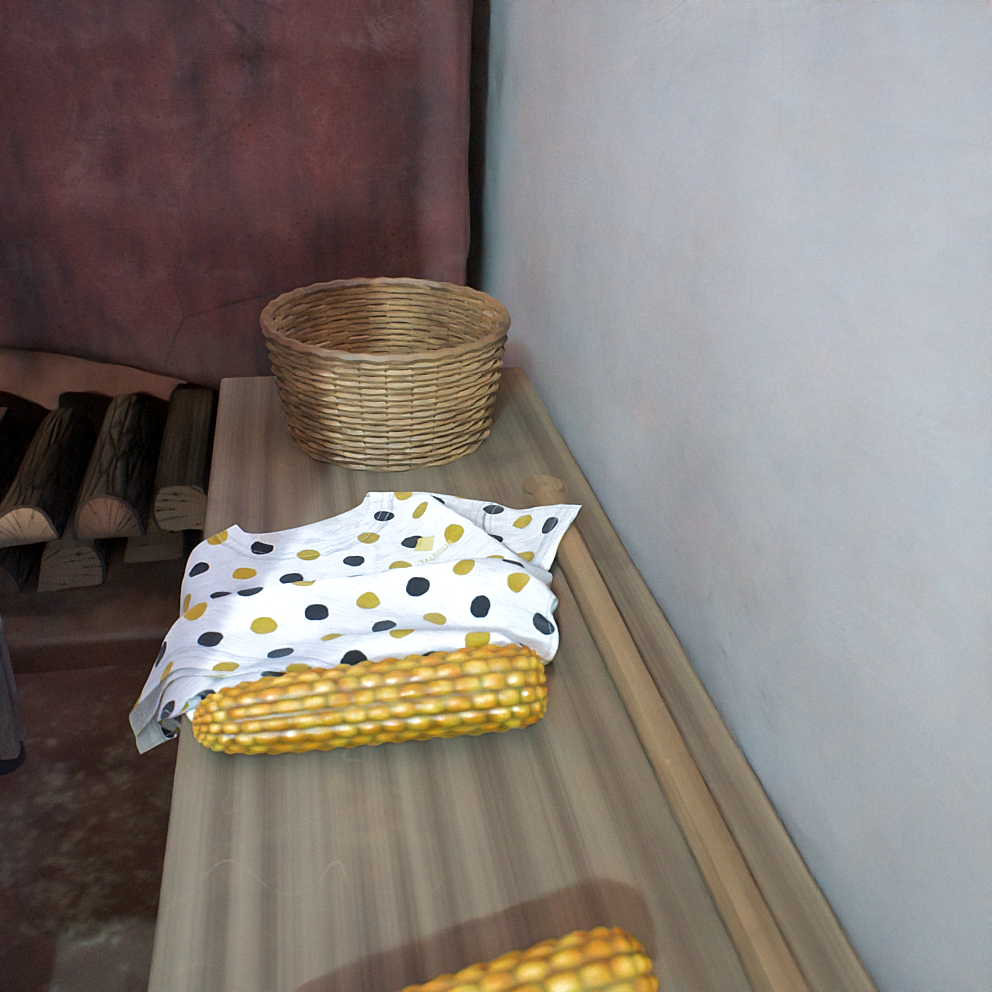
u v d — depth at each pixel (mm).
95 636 1298
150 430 1581
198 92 1035
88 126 1031
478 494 795
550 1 911
